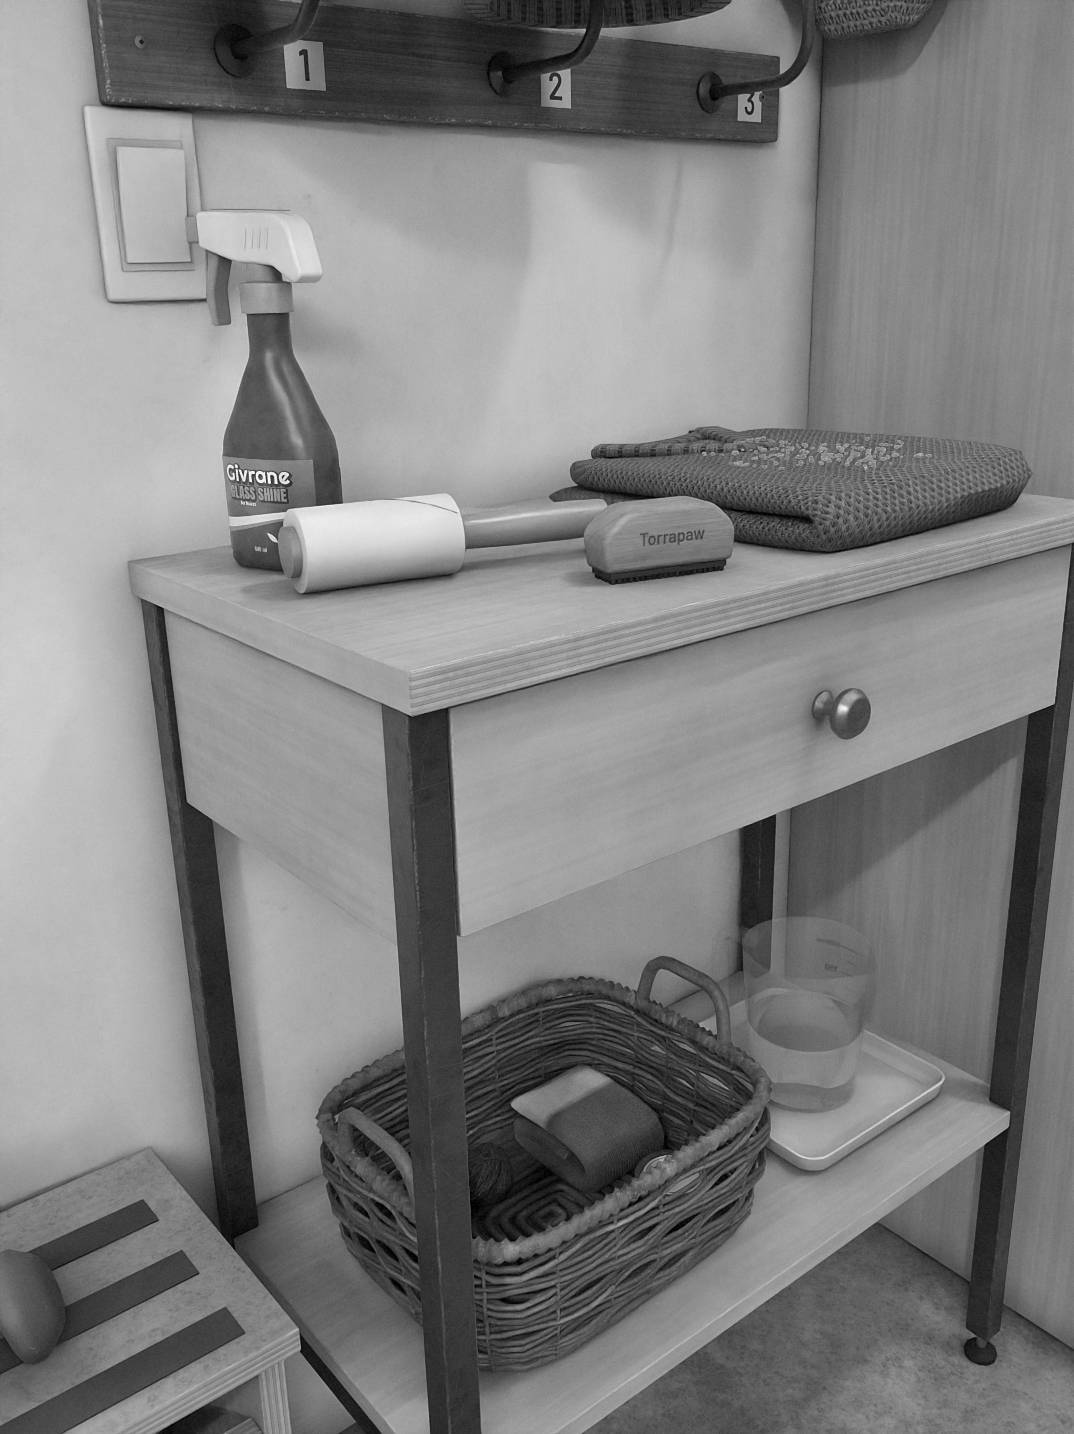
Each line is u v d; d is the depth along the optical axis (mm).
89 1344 804
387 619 731
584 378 1118
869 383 1242
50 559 869
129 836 952
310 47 878
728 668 800
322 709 738
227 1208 1052
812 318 1277
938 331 1172
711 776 814
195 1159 1057
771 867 1399
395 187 963
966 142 1111
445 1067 729
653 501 811
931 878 1314
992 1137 1185
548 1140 1105
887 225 1189
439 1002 715
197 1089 1042
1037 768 1094
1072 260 1061
